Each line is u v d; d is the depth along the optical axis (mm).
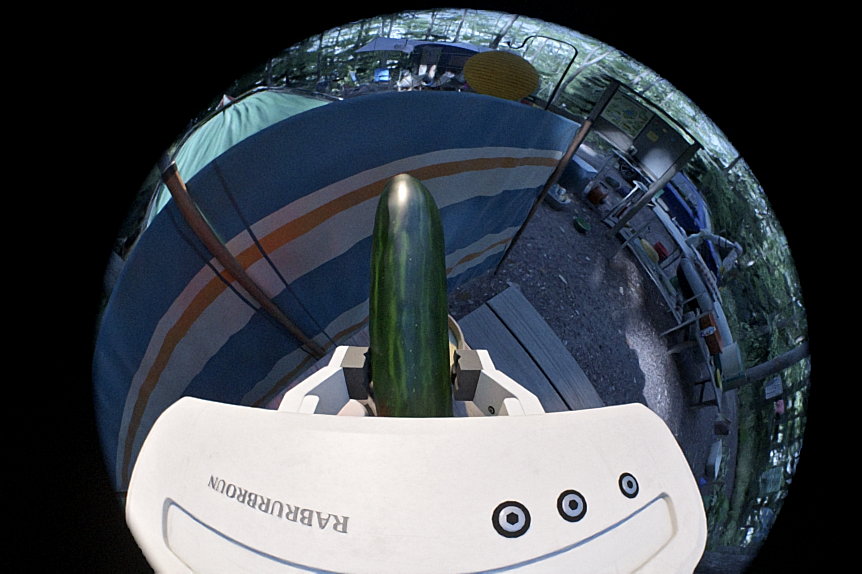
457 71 2251
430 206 93
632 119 495
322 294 474
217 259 172
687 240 962
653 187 912
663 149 519
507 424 57
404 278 84
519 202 669
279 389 642
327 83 2483
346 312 621
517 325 659
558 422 59
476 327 631
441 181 391
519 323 663
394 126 198
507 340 640
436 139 269
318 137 147
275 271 309
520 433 54
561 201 1522
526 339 654
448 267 814
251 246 223
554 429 56
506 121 285
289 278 353
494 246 929
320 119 120
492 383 85
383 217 87
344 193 272
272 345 469
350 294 562
